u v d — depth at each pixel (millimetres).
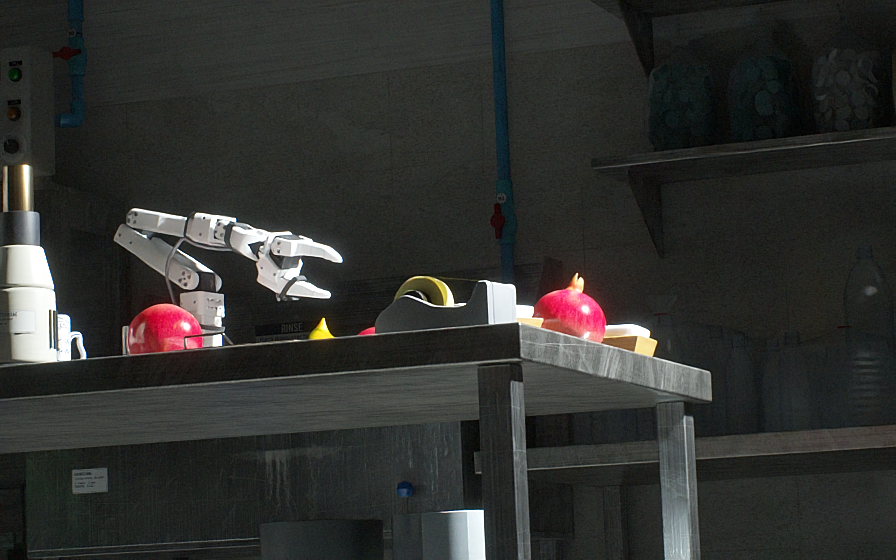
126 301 5755
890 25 5241
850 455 4610
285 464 4946
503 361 2735
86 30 5909
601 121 5441
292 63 5714
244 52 5759
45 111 5467
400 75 5616
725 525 5256
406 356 2772
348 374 2798
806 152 5079
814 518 5193
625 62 5435
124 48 5869
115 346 5717
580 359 2897
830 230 5242
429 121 5581
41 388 2927
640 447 4593
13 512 5799
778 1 5322
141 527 5041
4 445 3580
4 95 5440
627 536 5288
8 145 5405
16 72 5419
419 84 5598
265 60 5738
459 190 5539
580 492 5373
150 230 3324
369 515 4873
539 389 3070
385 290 5550
